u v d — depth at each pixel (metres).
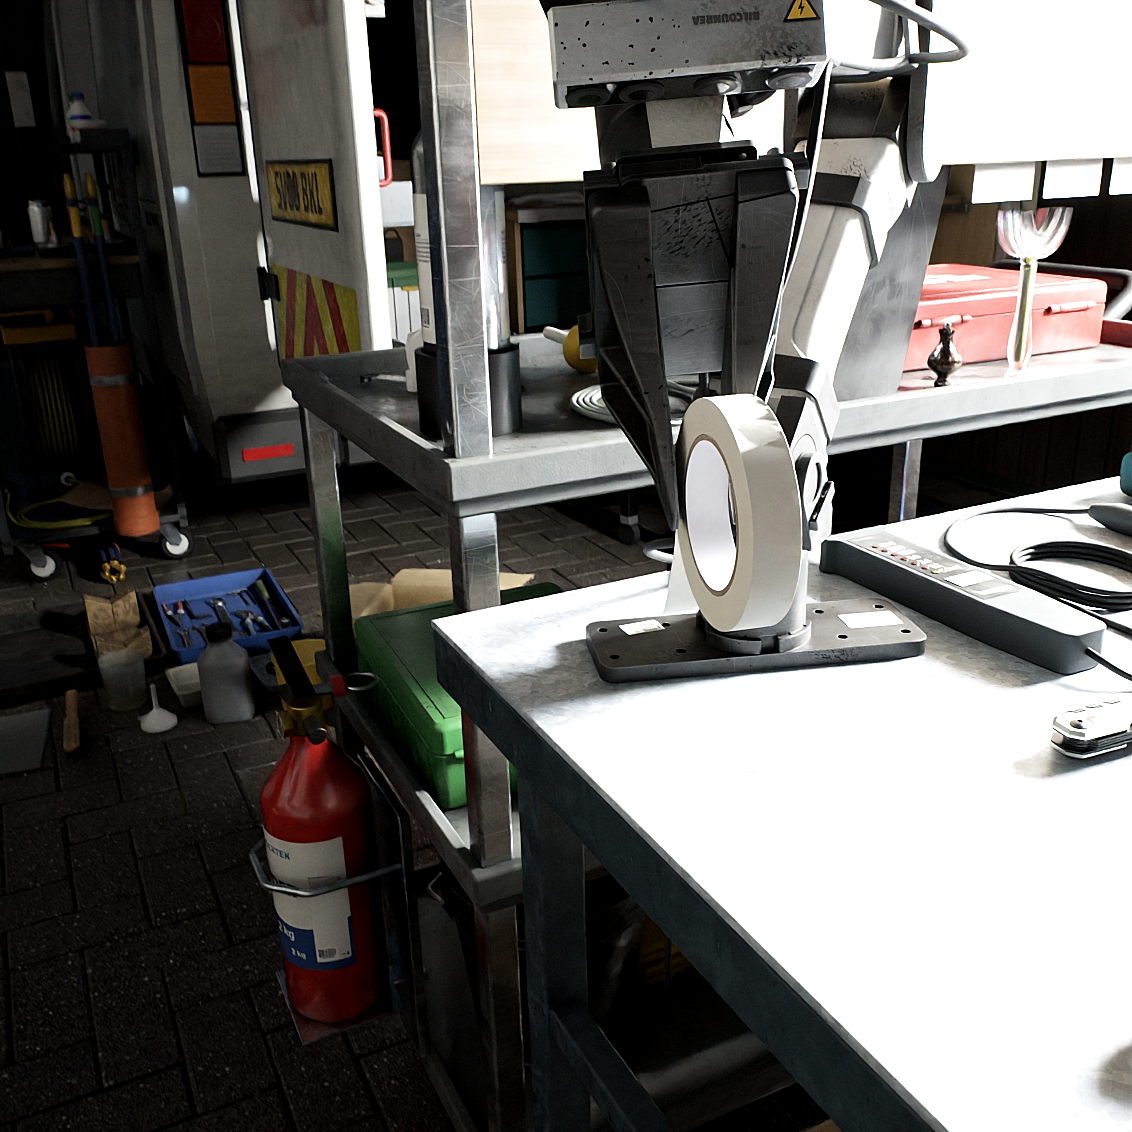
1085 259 3.235
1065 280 1.278
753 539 0.364
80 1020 1.532
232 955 1.646
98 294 2.940
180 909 1.750
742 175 0.388
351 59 1.926
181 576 3.148
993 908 0.453
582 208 3.262
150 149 2.900
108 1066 1.452
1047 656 0.650
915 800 0.529
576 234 3.313
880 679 0.648
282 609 2.848
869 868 0.481
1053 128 0.968
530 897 0.798
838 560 0.801
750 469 0.364
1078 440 3.376
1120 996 0.405
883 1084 0.379
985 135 0.938
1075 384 1.054
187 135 2.660
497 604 0.862
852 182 0.672
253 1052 1.467
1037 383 1.031
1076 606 0.729
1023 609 0.672
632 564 3.139
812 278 0.654
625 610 0.755
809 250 0.663
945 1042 0.387
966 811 0.519
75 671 2.569
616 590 0.790
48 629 2.804
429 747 1.049
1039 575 0.751
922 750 0.572
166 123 2.635
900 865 0.482
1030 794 0.531
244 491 3.931
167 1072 1.443
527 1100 1.165
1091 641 0.644
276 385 2.931
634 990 1.226
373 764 1.185
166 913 1.742
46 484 3.527
